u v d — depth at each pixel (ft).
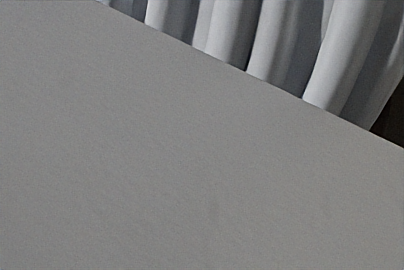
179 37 0.237
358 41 0.207
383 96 0.224
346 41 0.208
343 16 0.205
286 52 0.220
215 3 0.222
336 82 0.217
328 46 0.214
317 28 0.216
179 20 0.231
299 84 0.231
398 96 1.038
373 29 0.208
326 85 0.218
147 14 0.232
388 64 0.214
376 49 0.214
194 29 0.233
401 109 1.024
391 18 0.206
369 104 0.225
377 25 0.209
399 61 0.214
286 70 0.229
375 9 0.201
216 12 0.219
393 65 0.214
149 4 0.229
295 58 0.226
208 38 0.231
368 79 0.220
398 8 0.203
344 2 0.203
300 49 0.223
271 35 0.214
